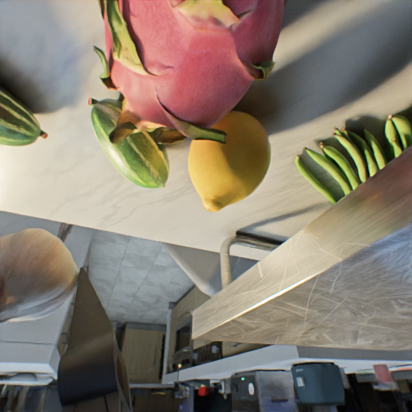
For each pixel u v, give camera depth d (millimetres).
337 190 247
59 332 1166
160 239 317
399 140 200
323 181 237
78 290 129
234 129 143
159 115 109
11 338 1078
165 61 82
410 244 96
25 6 127
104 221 283
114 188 239
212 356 1891
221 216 279
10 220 1367
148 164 167
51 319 1176
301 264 130
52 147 199
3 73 153
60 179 228
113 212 270
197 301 2469
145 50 81
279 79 159
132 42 79
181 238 316
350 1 128
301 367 1215
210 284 566
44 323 1156
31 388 3405
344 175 231
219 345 1831
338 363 1292
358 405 5603
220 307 206
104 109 149
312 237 128
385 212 95
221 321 198
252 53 85
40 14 130
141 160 163
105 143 156
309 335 243
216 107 103
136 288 2923
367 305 163
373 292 142
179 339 2775
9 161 210
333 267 112
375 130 192
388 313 181
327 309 169
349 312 176
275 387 1438
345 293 142
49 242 128
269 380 1448
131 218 279
